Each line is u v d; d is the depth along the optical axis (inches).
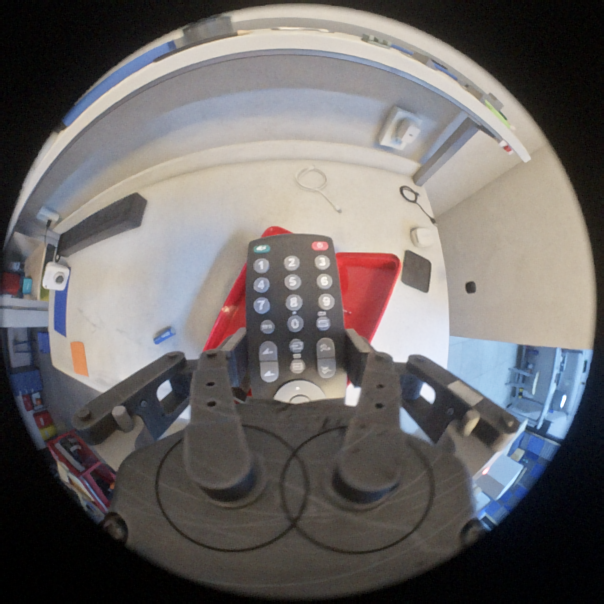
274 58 4.61
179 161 12.72
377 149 14.22
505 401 48.80
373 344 14.72
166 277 14.16
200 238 14.53
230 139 12.77
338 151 14.09
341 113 10.15
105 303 13.51
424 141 11.14
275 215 14.97
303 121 11.39
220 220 14.71
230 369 3.13
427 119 8.22
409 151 13.31
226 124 10.72
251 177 15.12
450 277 25.69
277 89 7.66
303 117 10.90
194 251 14.43
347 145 13.41
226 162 14.76
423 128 9.49
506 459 12.80
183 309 14.09
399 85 5.71
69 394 36.88
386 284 8.90
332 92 7.90
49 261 19.66
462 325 22.91
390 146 12.25
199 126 10.07
